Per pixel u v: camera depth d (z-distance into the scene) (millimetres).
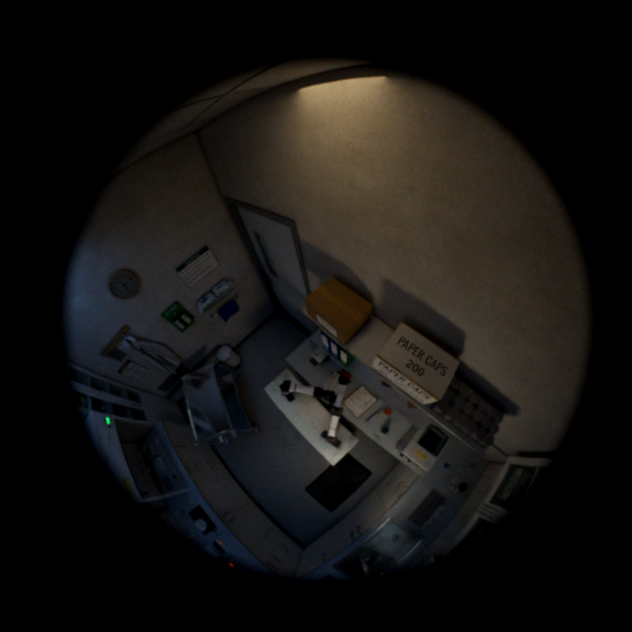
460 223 413
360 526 1170
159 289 1492
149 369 1791
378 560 886
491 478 967
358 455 2092
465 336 670
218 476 1663
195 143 933
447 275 566
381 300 956
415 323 873
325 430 1511
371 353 993
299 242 1128
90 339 1003
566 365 328
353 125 385
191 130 744
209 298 1953
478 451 647
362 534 999
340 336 973
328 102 353
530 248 295
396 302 877
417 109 252
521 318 421
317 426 1542
